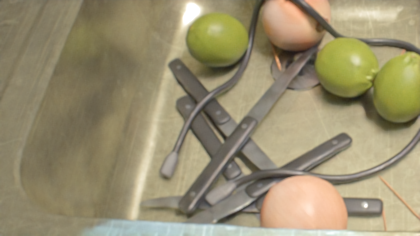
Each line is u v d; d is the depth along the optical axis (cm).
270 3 64.5
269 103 62.3
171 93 64.8
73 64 48.7
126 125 58.9
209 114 62.0
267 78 66.6
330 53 62.2
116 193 55.2
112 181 55.1
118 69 57.6
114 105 56.6
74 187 48.2
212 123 62.7
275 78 66.5
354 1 72.6
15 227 36.3
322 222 49.1
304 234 37.4
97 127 52.9
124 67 59.0
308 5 62.9
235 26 64.0
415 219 56.7
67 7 49.3
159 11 68.2
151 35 66.0
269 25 64.8
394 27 71.7
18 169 39.6
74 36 48.9
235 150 58.5
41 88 43.9
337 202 51.0
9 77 44.5
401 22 72.2
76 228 36.7
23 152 40.7
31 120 42.1
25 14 49.7
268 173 56.6
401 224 56.4
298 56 66.4
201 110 63.7
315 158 59.1
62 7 49.3
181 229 37.2
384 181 58.9
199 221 53.8
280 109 64.1
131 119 59.8
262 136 62.0
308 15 64.0
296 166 58.3
